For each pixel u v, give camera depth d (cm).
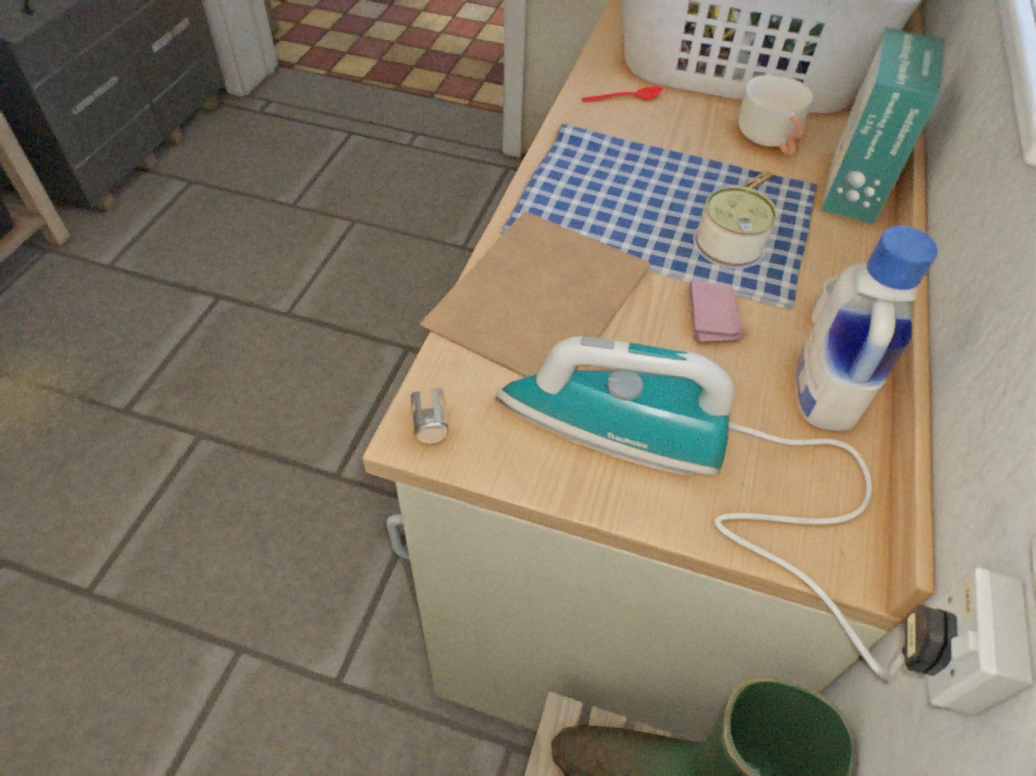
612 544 86.4
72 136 229.6
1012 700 56.5
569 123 134.1
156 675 160.5
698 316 103.3
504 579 103.2
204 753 151.5
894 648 80.3
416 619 169.7
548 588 100.9
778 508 87.0
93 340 217.6
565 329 102.9
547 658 121.2
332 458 195.3
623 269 110.3
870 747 79.5
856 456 91.2
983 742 58.8
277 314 226.5
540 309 105.1
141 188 260.8
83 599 170.2
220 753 151.6
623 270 110.2
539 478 88.5
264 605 170.7
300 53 319.2
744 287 109.0
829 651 89.5
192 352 215.9
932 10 142.3
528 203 119.3
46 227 235.6
